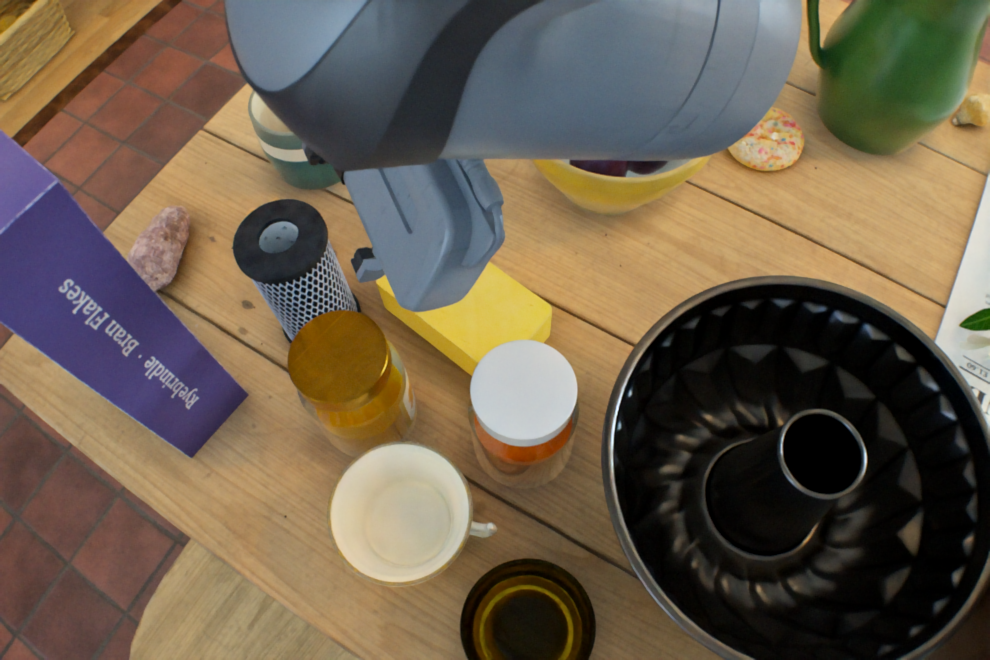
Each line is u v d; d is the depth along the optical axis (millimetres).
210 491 502
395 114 148
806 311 464
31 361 550
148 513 1237
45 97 1723
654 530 472
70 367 360
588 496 498
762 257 584
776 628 426
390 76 140
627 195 520
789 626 425
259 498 500
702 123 209
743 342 492
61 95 1719
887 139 597
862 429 489
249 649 718
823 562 472
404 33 131
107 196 1564
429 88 144
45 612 1154
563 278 577
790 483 380
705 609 439
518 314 518
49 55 1781
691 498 487
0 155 300
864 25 541
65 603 1162
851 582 448
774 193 613
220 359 549
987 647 354
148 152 1619
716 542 470
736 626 418
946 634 348
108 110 1689
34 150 1639
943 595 380
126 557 1201
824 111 631
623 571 476
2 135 306
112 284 356
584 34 159
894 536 445
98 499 1248
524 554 481
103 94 1717
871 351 461
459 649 454
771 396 519
